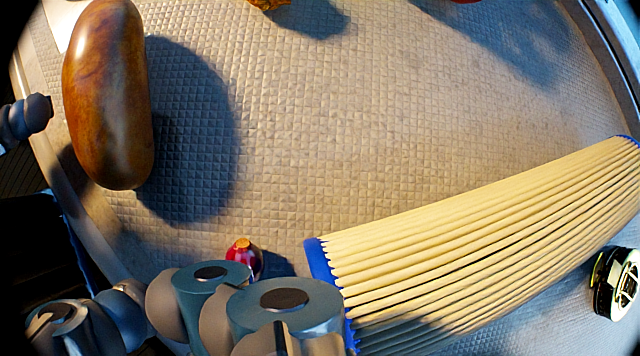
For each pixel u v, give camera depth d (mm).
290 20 157
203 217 150
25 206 333
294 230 157
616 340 211
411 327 97
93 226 142
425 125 168
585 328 196
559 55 189
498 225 111
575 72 192
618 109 206
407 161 166
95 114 95
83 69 89
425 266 103
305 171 158
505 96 177
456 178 170
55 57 132
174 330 62
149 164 127
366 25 163
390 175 164
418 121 167
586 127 192
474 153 173
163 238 146
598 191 117
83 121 94
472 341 173
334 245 115
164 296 63
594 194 117
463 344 172
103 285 486
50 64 131
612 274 163
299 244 157
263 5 140
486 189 133
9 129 91
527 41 183
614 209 117
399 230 117
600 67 202
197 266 75
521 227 110
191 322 61
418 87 167
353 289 99
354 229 127
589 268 193
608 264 190
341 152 161
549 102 184
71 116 93
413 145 167
